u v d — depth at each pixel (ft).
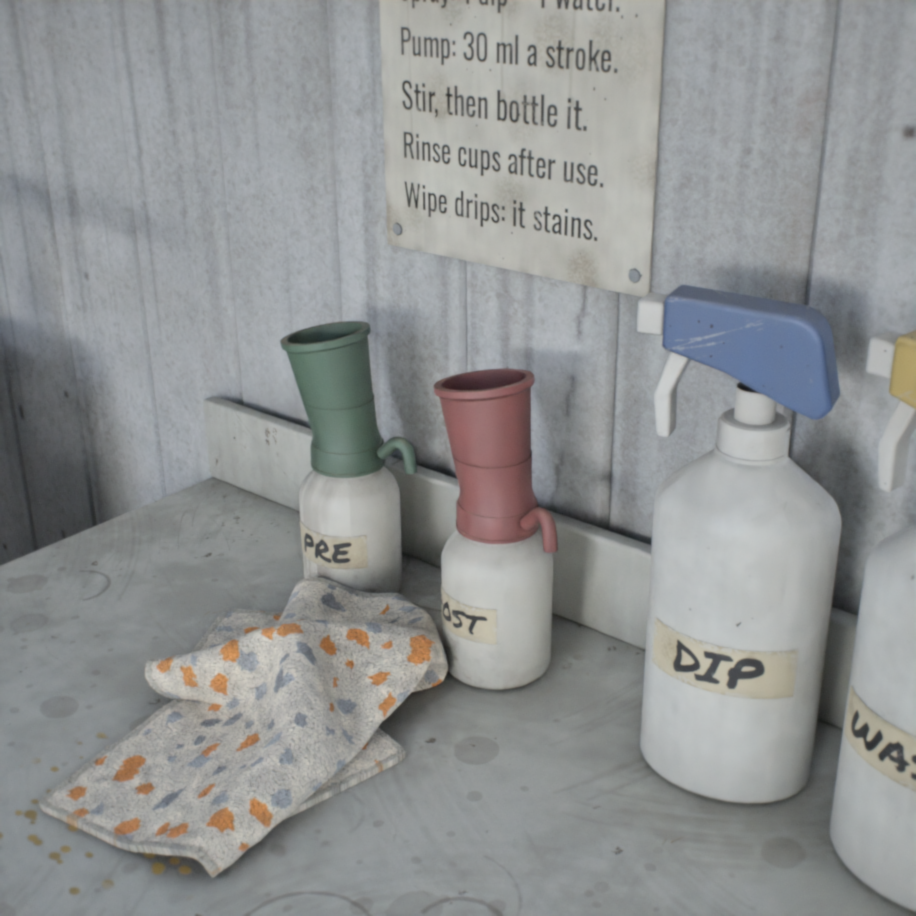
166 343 3.564
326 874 2.068
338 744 2.261
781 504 1.999
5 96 3.685
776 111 2.179
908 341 1.782
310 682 2.302
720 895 2.015
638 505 2.652
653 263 2.438
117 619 2.809
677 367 2.039
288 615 2.645
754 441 1.995
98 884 2.054
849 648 2.335
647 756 2.294
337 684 2.391
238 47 2.992
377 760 2.316
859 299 2.191
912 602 1.803
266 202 3.103
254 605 2.857
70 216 3.668
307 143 2.947
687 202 2.348
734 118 2.233
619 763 2.322
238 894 2.029
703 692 2.137
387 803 2.227
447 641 2.551
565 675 2.586
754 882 2.041
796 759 2.180
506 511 2.405
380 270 2.925
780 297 2.285
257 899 2.018
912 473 2.230
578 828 2.162
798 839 2.132
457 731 2.417
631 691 2.532
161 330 3.560
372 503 2.722
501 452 2.370
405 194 2.784
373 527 2.740
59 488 4.222
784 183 2.211
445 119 2.644
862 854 2.006
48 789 2.275
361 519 2.720
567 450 2.730
